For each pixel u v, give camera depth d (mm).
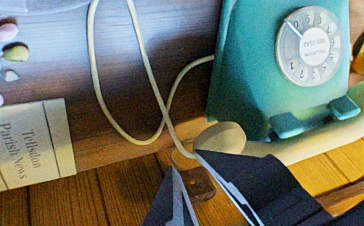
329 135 332
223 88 360
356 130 343
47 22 259
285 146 317
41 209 413
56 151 376
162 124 414
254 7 289
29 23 254
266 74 305
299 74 311
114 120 375
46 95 313
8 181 382
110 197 435
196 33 329
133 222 412
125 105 368
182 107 412
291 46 303
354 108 331
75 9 260
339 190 469
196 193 422
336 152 538
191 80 380
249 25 293
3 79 282
